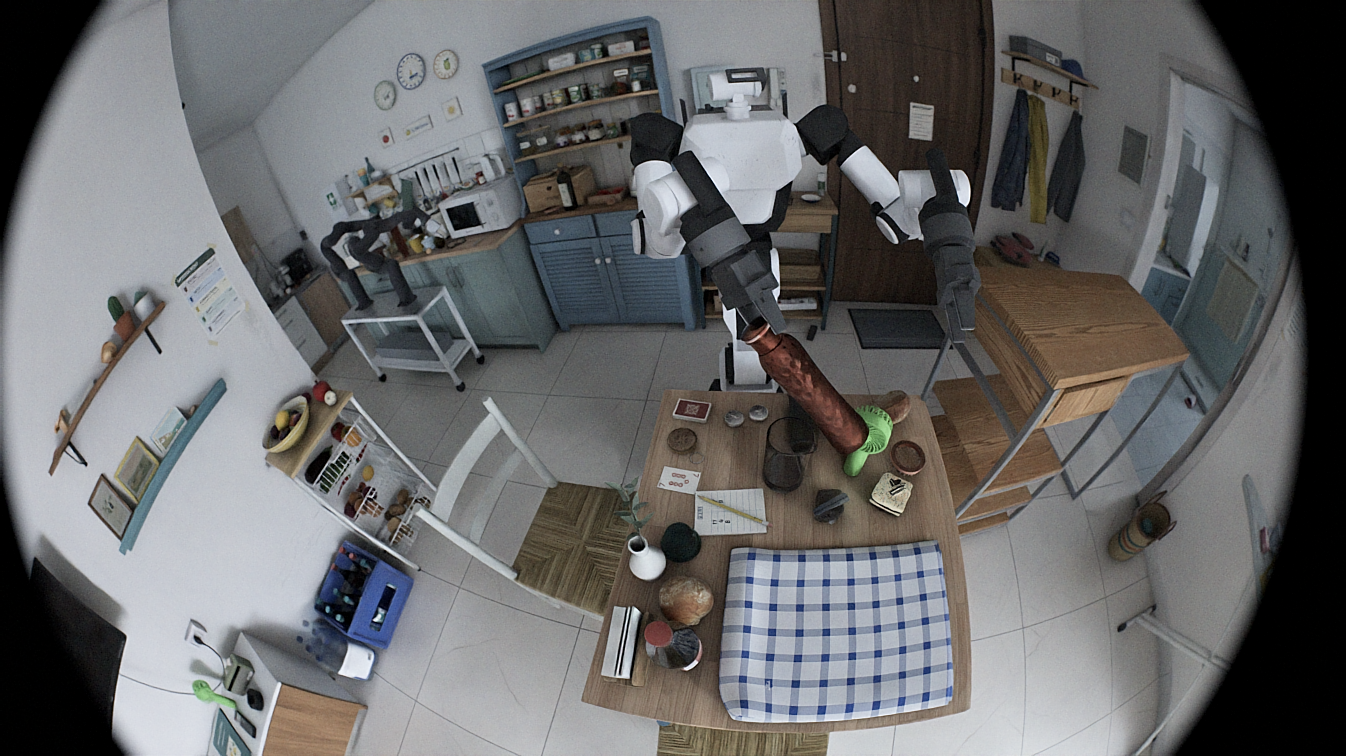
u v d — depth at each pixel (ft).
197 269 2.206
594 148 6.712
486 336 8.259
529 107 5.706
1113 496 2.864
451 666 3.582
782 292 7.981
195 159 1.784
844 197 6.364
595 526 3.578
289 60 4.565
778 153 2.400
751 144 2.387
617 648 1.570
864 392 6.007
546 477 3.857
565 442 6.354
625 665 1.515
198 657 1.208
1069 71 2.434
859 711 1.275
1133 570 1.813
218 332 2.604
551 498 3.872
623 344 8.091
